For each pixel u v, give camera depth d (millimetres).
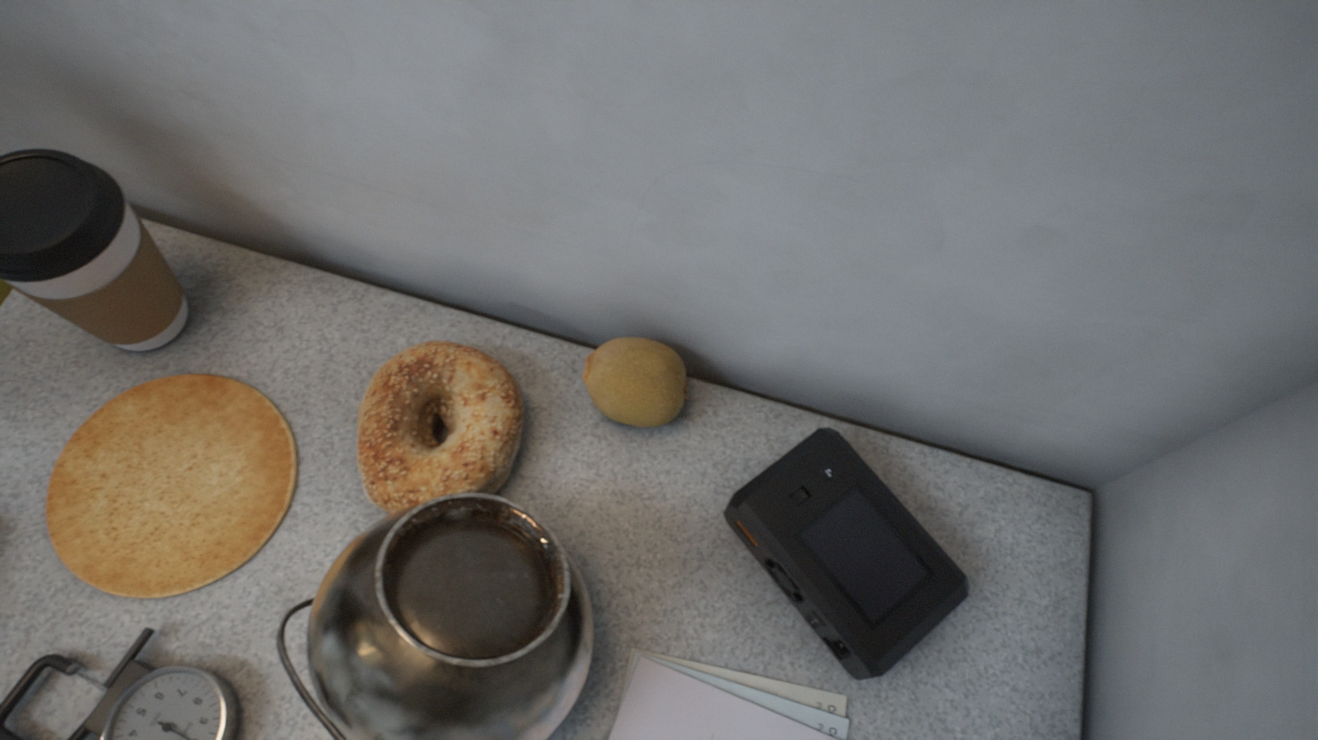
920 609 379
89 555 387
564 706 322
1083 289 316
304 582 394
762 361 440
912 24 233
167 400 422
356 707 292
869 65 250
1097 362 357
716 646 400
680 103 286
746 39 254
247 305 452
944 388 413
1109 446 421
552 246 394
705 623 404
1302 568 308
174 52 338
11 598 379
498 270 430
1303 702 290
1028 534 438
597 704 384
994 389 401
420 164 362
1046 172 269
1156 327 325
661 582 410
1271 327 306
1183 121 238
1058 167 265
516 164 343
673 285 395
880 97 260
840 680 398
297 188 411
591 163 329
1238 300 298
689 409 451
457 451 394
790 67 259
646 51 269
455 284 458
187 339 441
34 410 417
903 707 396
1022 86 242
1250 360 327
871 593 380
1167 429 391
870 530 393
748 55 259
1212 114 233
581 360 457
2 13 347
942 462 451
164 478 406
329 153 374
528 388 447
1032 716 399
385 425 398
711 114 286
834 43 246
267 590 391
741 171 309
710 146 301
